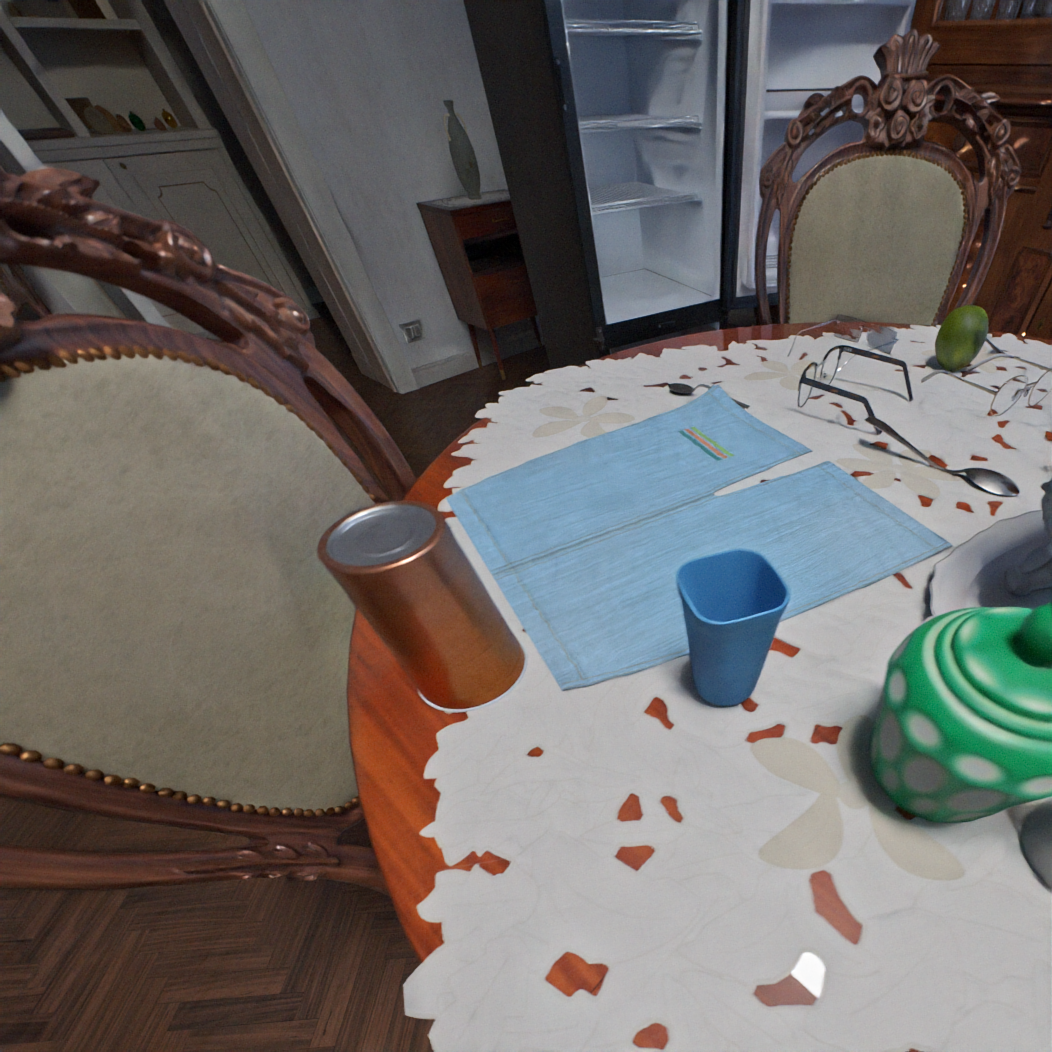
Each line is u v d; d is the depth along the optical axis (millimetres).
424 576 255
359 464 506
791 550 443
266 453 412
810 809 294
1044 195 1610
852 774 309
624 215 1771
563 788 303
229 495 383
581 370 700
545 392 655
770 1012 232
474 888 267
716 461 539
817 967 245
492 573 424
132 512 329
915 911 259
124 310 1652
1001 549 434
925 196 923
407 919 260
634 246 1857
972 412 616
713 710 339
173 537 348
